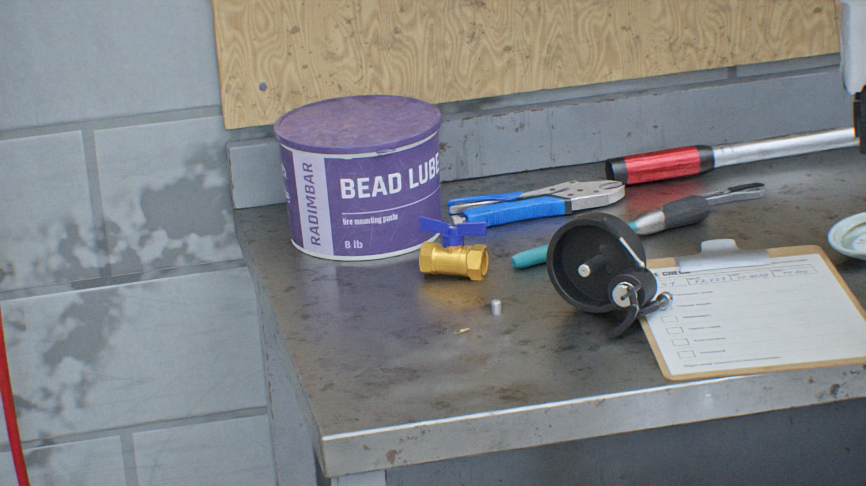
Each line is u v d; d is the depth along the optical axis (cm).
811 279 245.3
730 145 279.2
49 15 269.9
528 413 221.4
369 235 259.4
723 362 226.8
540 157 285.1
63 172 276.8
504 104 285.1
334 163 256.3
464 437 220.9
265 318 279.3
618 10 281.4
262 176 278.7
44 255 280.0
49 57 271.6
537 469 300.2
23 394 285.6
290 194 262.9
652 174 276.7
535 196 270.7
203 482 294.8
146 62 274.2
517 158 284.6
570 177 282.3
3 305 281.1
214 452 293.6
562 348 233.7
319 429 219.8
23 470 285.2
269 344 280.6
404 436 219.6
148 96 275.7
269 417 287.2
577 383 225.5
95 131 276.0
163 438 291.5
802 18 286.6
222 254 284.6
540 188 279.3
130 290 283.7
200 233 283.0
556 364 230.1
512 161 284.6
